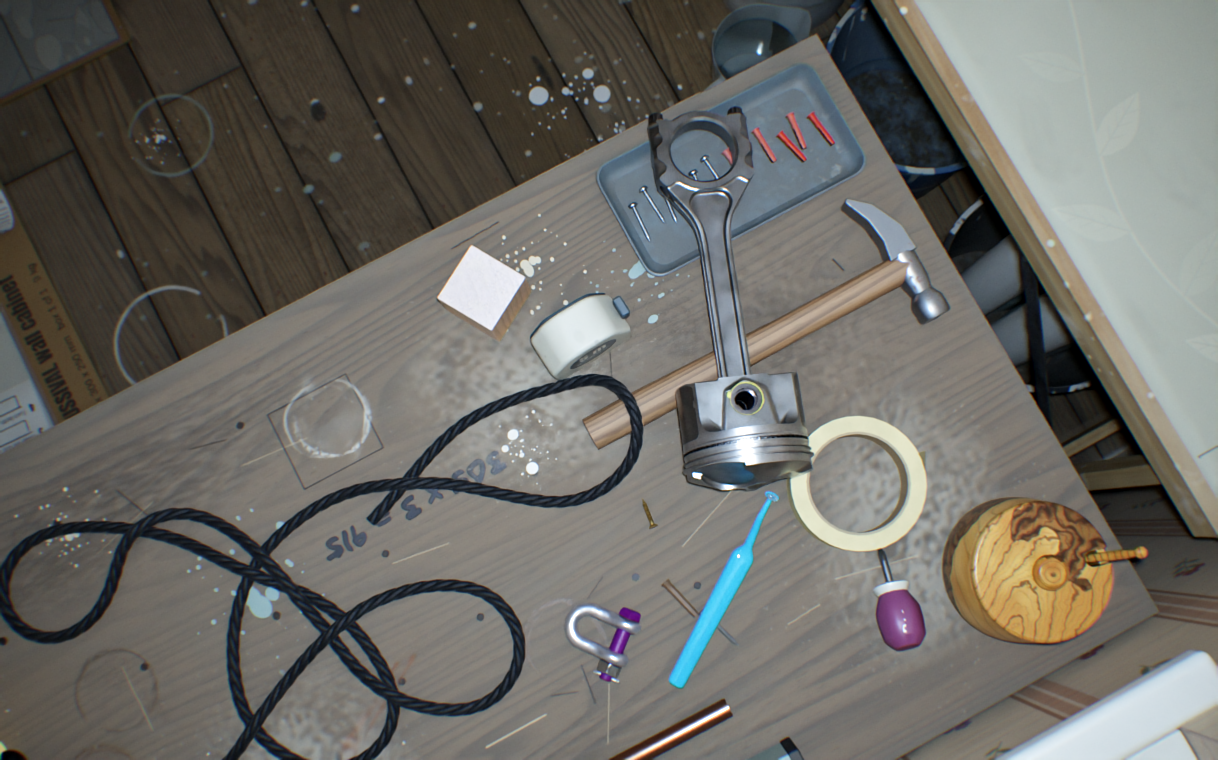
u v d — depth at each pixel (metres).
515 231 0.910
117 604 0.874
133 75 1.771
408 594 0.864
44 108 1.765
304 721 0.861
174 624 0.871
